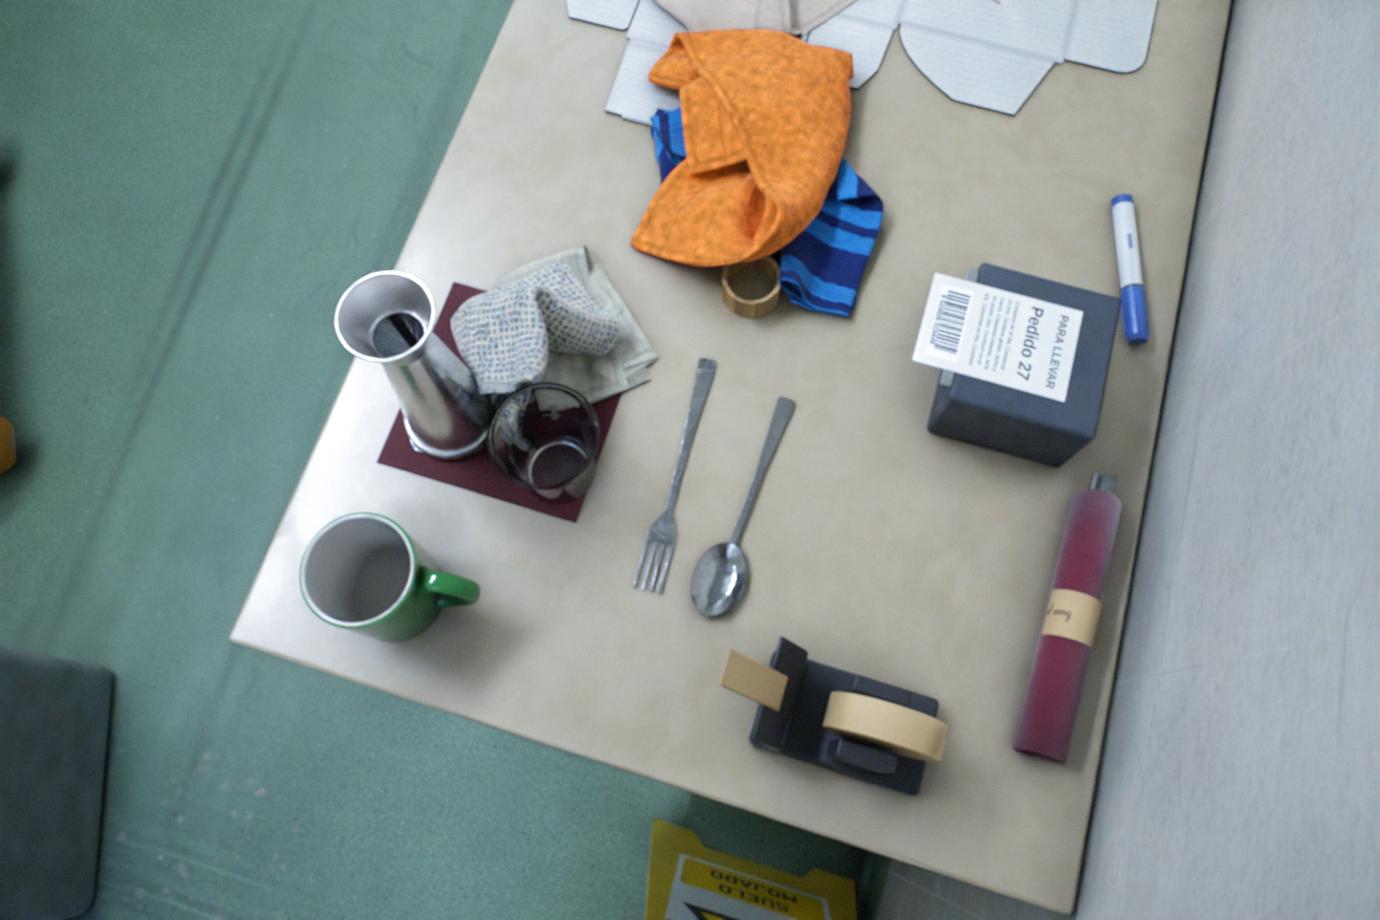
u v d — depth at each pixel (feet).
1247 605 1.887
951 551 2.471
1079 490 2.518
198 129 5.820
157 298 5.479
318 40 6.012
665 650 2.400
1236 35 2.911
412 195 5.672
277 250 5.567
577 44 2.955
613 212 2.777
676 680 2.378
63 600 4.961
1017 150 2.831
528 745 4.731
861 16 2.968
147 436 5.229
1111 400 2.593
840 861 4.563
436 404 2.290
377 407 2.600
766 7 2.922
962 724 2.342
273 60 5.968
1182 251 2.727
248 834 4.616
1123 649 2.416
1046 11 2.969
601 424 2.578
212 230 5.610
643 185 2.803
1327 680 1.570
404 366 2.114
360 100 5.875
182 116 5.848
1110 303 2.408
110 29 6.047
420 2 6.095
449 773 4.694
